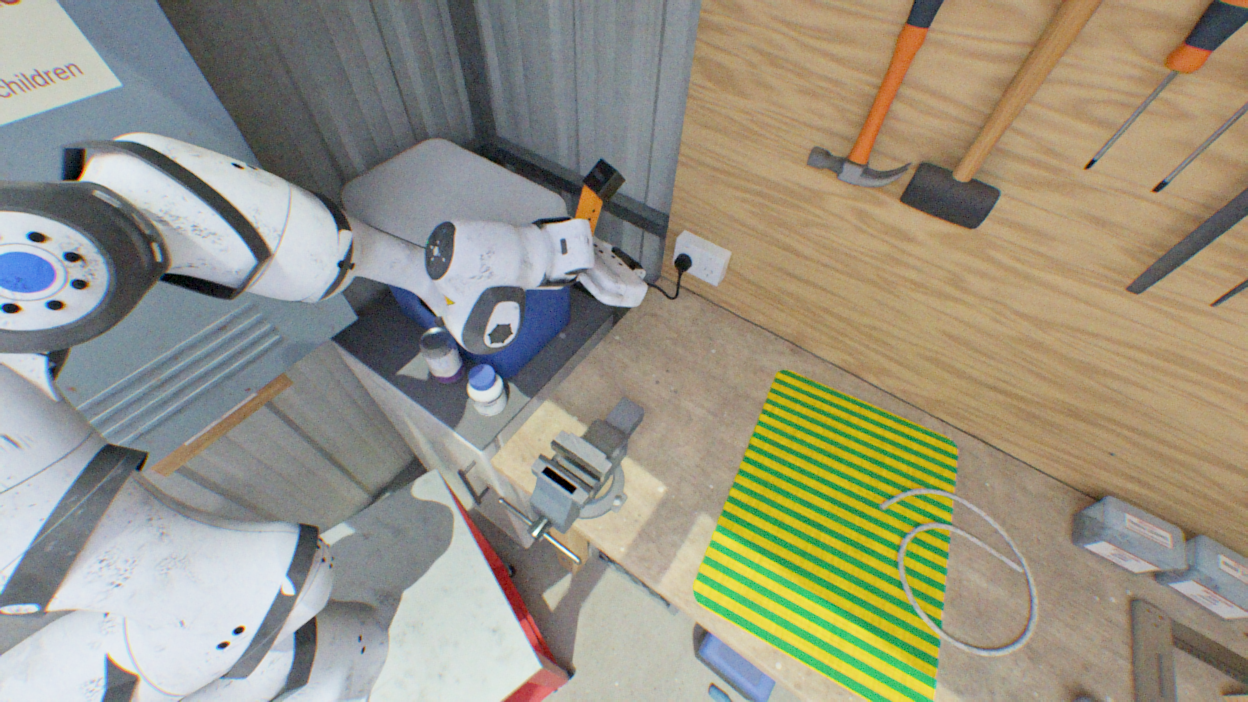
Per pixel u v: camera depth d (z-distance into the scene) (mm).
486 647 711
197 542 396
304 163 931
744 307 1082
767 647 719
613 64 928
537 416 929
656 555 789
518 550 1619
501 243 572
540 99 1094
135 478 381
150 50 457
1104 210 603
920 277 799
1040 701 697
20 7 384
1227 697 706
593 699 1389
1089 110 551
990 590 784
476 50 1080
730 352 1047
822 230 845
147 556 366
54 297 279
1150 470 791
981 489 888
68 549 328
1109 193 589
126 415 593
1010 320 760
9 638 915
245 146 560
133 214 340
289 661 511
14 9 382
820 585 773
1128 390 728
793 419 954
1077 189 604
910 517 848
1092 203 605
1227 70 476
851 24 626
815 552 803
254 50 780
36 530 319
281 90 839
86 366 535
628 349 1037
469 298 582
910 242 770
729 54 738
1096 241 629
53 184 297
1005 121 563
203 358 637
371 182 882
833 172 720
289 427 1207
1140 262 617
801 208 840
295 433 1232
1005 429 900
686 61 840
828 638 729
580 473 763
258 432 1139
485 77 1137
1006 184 644
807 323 1006
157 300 561
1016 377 818
